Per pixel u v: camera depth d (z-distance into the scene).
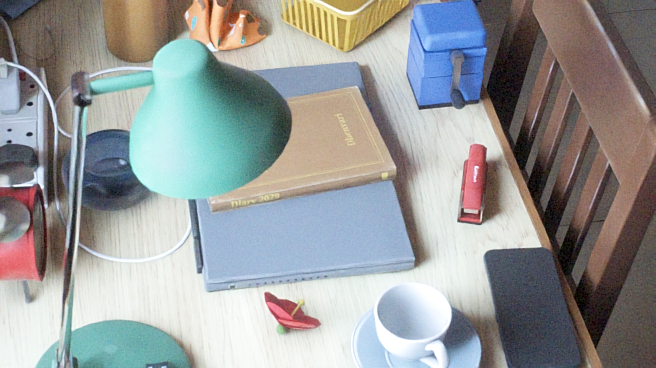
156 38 1.585
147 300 1.330
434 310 1.283
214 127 0.977
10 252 1.263
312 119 1.478
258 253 1.353
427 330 1.290
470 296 1.347
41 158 1.426
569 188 1.490
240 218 1.388
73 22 1.654
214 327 1.307
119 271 1.357
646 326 2.201
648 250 2.327
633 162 1.289
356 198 1.415
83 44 1.623
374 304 1.336
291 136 1.456
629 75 1.320
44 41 1.625
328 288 1.349
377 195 1.419
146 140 0.999
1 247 1.260
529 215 1.435
